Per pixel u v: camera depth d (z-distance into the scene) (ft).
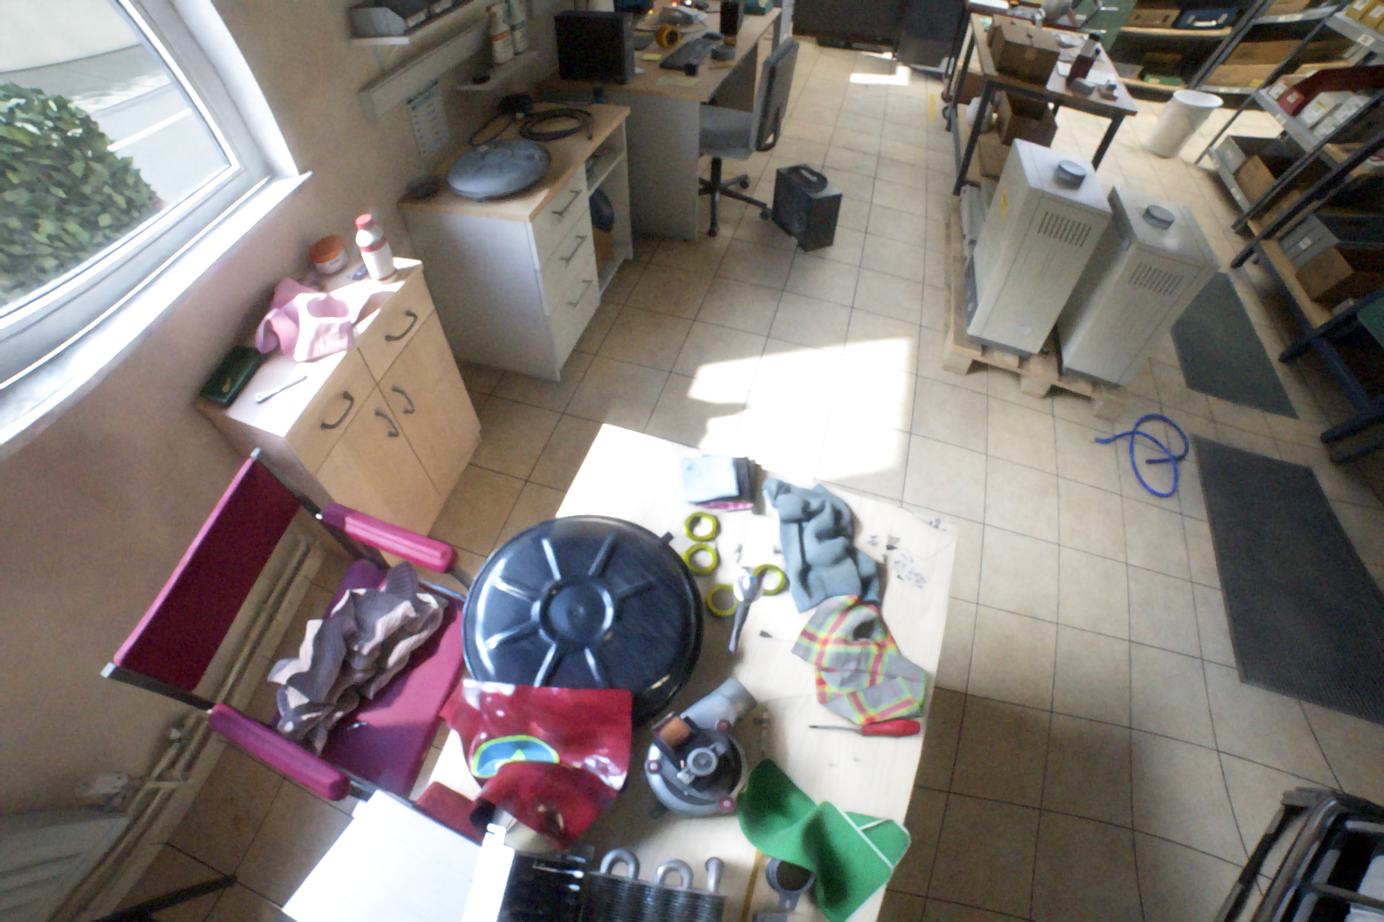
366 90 4.649
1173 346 8.129
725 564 3.519
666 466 3.888
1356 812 4.355
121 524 3.627
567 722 2.792
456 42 5.434
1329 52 13.224
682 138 7.627
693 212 8.604
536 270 6.081
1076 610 5.785
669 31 7.871
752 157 10.645
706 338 7.929
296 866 4.421
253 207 4.152
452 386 5.989
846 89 12.866
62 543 3.274
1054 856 4.441
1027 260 6.032
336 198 4.922
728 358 7.733
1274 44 12.856
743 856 2.637
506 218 5.555
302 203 4.544
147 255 3.626
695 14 8.847
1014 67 7.576
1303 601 5.704
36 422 2.927
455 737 2.955
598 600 3.113
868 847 2.625
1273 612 5.636
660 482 3.823
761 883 2.557
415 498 5.842
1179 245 5.252
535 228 5.689
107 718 3.794
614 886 2.321
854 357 7.760
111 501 3.521
